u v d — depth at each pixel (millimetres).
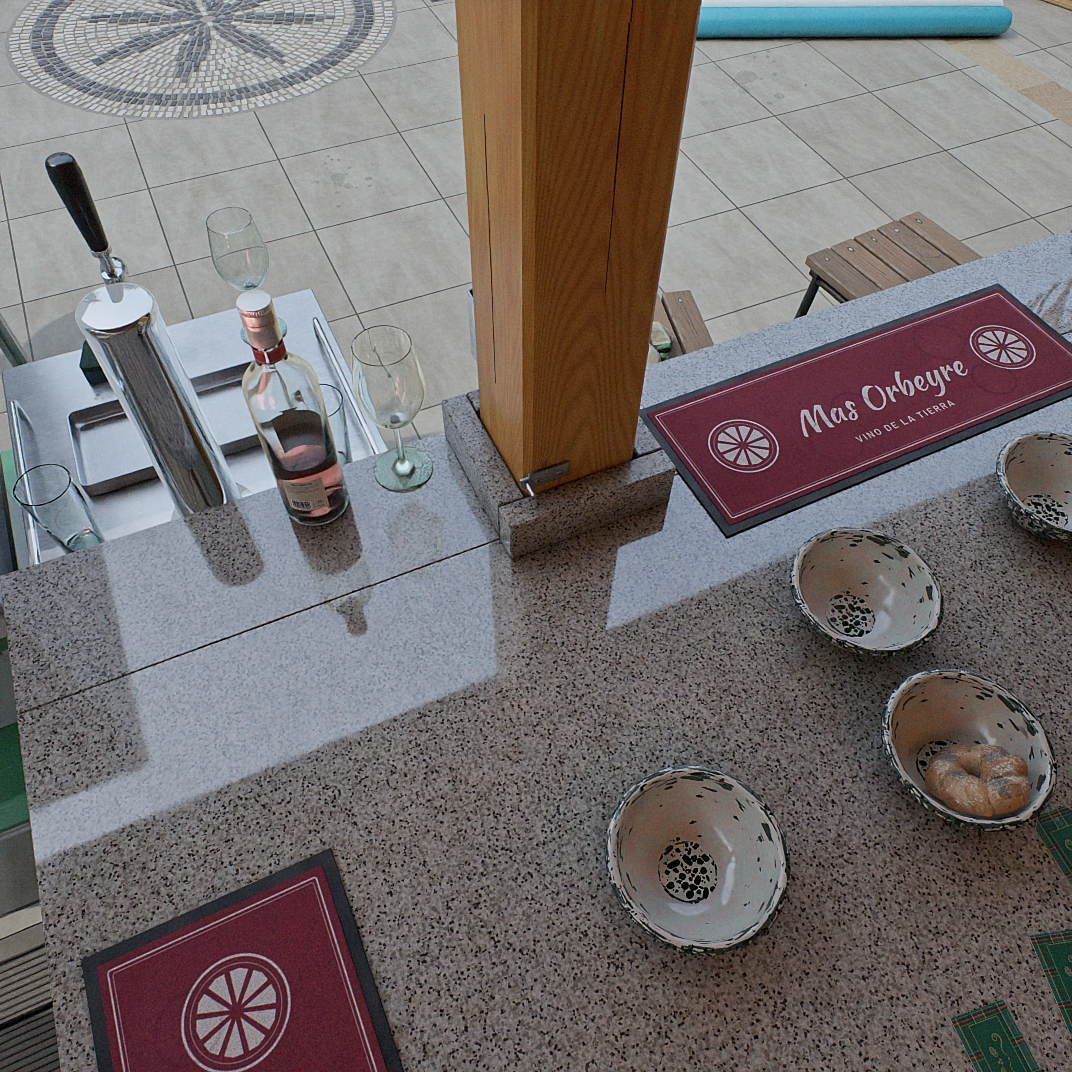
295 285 2688
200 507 1083
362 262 2759
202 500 1075
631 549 1001
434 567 982
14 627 927
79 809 816
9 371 1310
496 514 978
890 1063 709
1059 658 929
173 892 775
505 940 757
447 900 776
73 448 1190
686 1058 708
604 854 801
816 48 3633
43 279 2682
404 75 3441
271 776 838
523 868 793
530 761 852
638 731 872
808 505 1043
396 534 1007
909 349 1200
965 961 755
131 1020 713
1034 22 3807
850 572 973
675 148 692
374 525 1014
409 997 730
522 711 882
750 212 2953
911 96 3419
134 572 970
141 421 958
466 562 986
